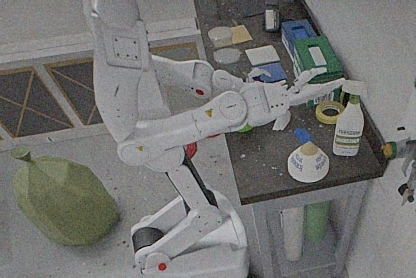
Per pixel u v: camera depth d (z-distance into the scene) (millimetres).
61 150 2519
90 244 2046
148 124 870
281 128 1264
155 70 995
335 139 1146
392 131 1079
